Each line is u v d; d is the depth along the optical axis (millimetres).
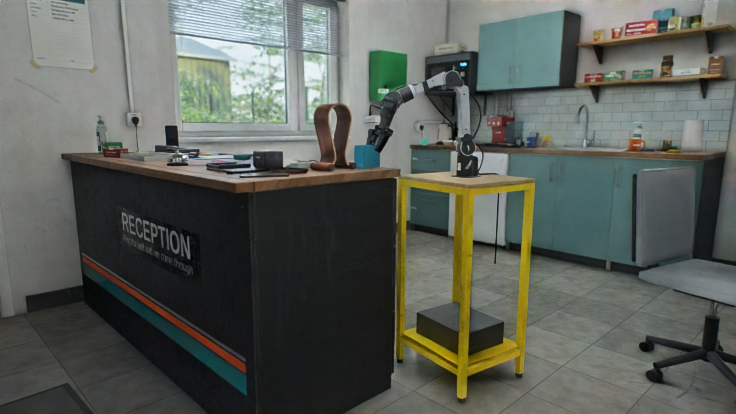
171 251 1940
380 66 4392
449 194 4690
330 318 1756
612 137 4131
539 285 3374
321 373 1759
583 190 3768
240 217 1512
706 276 2073
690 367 2244
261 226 1504
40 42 2753
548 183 3963
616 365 2254
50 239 2907
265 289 1544
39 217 2855
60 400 1953
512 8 4646
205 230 1699
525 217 2015
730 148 3578
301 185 1591
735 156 3563
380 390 2002
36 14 2726
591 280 3490
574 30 4156
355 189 1761
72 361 2283
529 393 2012
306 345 1693
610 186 3624
